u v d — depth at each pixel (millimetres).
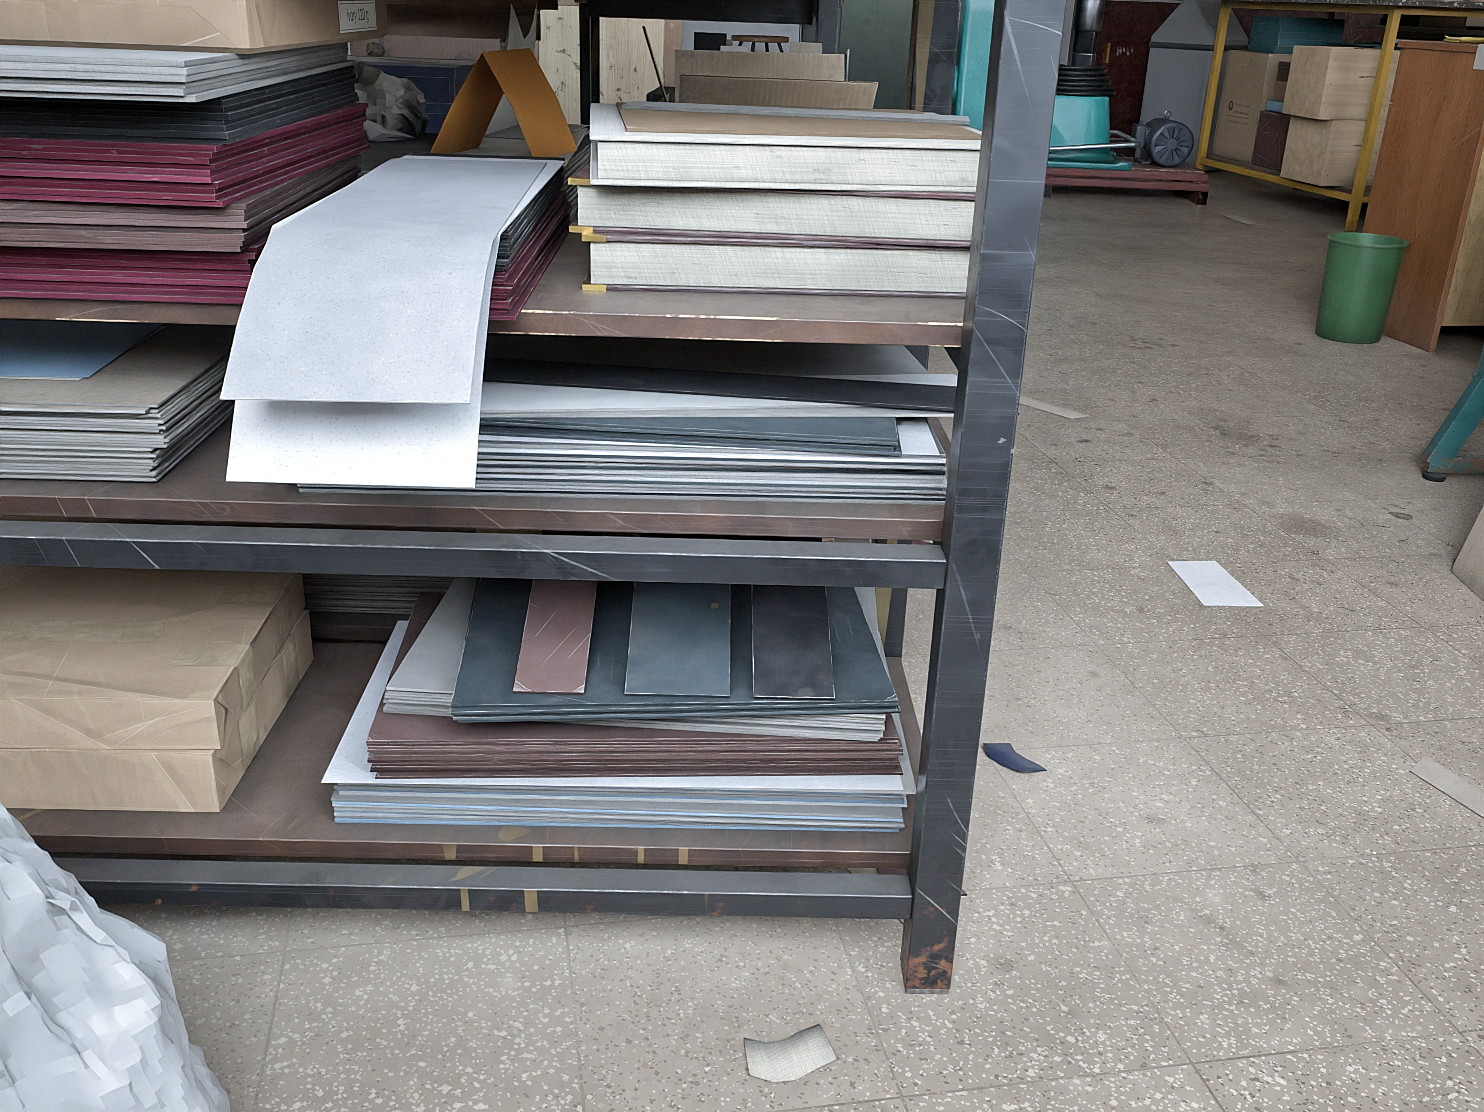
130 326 1260
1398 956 1256
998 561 1023
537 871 1162
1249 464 2593
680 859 1175
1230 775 1542
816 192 1036
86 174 909
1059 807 1469
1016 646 1830
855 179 1032
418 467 825
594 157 1135
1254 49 6141
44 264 963
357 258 842
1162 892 1335
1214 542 2209
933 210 1043
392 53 4544
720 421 1076
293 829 1176
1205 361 3330
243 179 967
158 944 973
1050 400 2959
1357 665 1812
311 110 1107
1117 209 5719
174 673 1201
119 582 1376
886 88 7232
